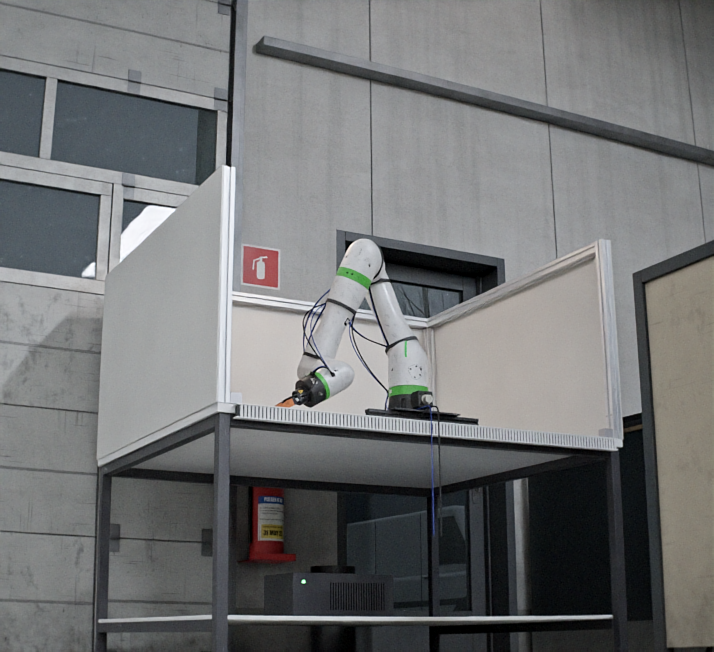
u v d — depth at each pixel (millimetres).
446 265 6155
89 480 4823
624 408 6360
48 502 4719
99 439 4600
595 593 5300
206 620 3416
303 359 4021
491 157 6336
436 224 6052
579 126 6634
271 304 5103
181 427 3769
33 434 4757
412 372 3922
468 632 4846
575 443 4077
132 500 4891
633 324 6538
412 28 6295
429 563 5183
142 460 4193
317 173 5783
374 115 6033
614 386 4271
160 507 4942
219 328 3568
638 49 7115
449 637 5725
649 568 5004
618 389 4265
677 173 7008
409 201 6006
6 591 4549
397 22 6256
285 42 5759
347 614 4010
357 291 4049
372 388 5289
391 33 6218
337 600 4005
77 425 4856
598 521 5349
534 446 4035
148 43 5446
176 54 5504
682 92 7212
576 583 5430
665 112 7090
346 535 5384
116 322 4574
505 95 6360
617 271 6575
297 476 4858
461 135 6274
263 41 5706
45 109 5121
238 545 5124
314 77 5913
